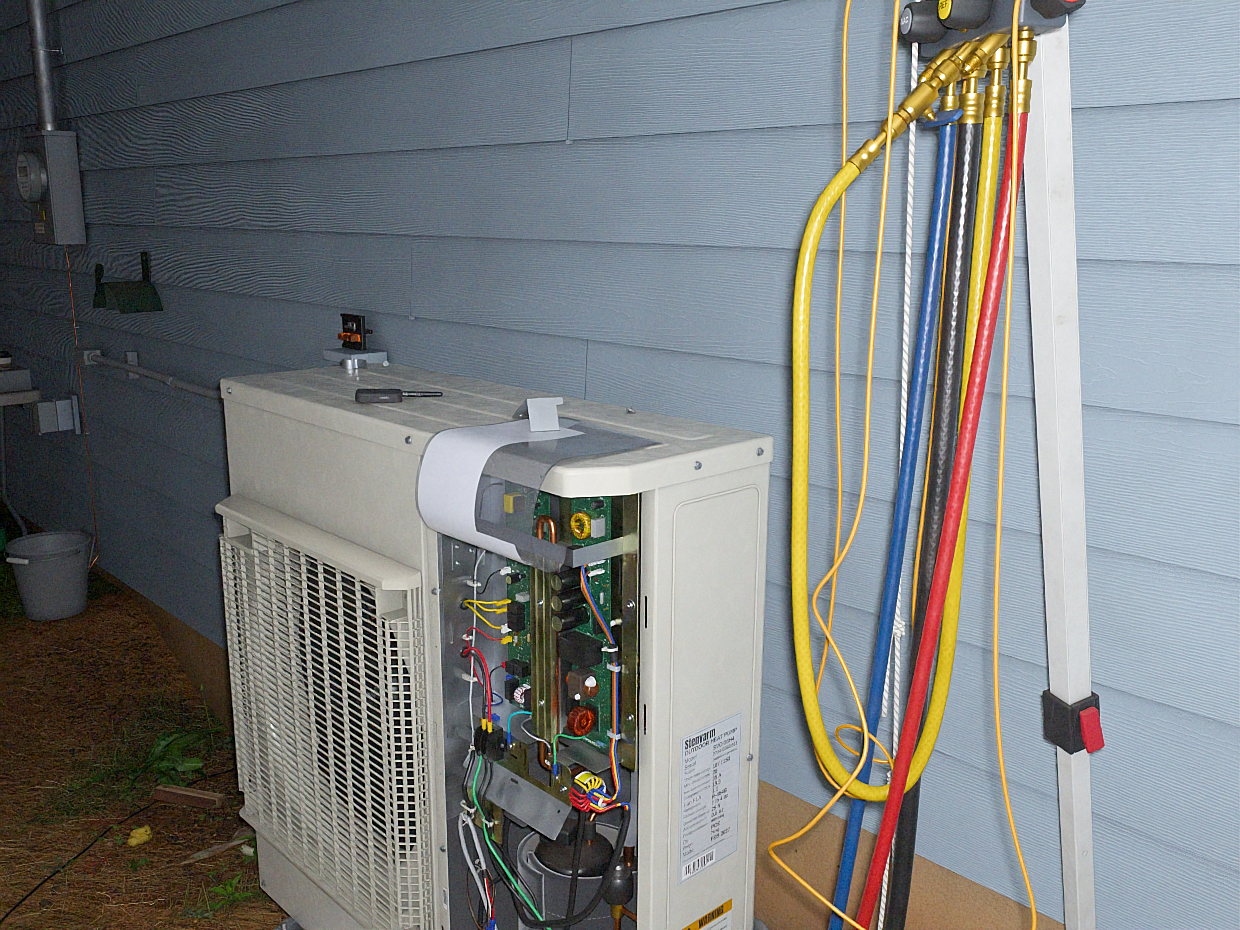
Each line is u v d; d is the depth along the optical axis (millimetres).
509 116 2110
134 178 3521
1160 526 1332
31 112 4136
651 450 1325
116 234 3706
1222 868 1347
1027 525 1456
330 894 1738
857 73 1545
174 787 3001
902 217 1526
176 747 3126
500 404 1631
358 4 2440
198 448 3448
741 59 1692
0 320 4864
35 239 3984
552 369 2134
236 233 3051
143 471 3835
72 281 4100
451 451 1361
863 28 1532
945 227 962
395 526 1518
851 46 1549
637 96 1859
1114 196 1316
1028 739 1505
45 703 3495
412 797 1853
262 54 2782
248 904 2352
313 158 2687
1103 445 1374
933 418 1039
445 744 1537
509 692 1500
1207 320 1264
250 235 2991
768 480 1422
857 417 1635
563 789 1379
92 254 3889
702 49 1747
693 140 1792
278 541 1796
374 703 1823
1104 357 1353
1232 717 1302
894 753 1172
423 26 2269
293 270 2832
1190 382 1283
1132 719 1400
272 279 2920
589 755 1396
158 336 3547
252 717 1870
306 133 2678
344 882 1706
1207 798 1342
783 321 1705
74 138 3816
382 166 2467
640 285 1924
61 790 2930
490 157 2182
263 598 1900
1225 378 1255
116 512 4100
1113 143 1312
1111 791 1427
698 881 1461
